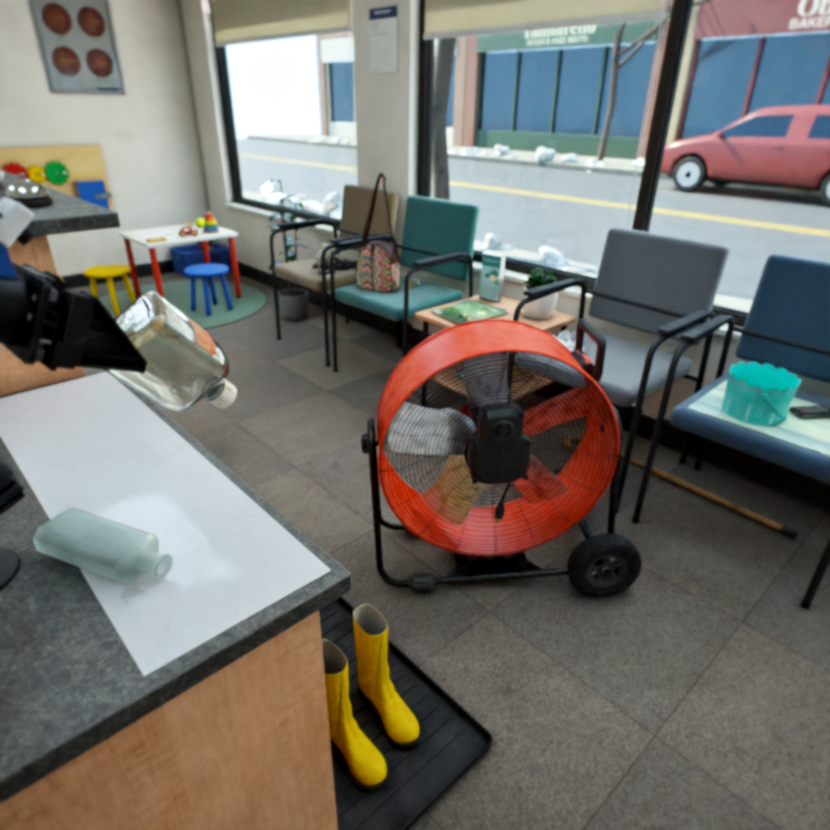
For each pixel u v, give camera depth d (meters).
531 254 5.707
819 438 1.633
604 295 2.351
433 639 1.579
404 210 3.234
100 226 1.166
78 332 0.517
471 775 1.260
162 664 0.623
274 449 2.432
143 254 4.729
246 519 0.841
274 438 2.512
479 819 1.183
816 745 1.331
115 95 4.218
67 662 0.625
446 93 5.307
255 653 0.710
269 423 2.628
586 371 1.533
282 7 3.519
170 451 1.001
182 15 4.313
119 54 4.148
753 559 1.878
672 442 2.474
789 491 2.185
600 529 2.001
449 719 1.369
